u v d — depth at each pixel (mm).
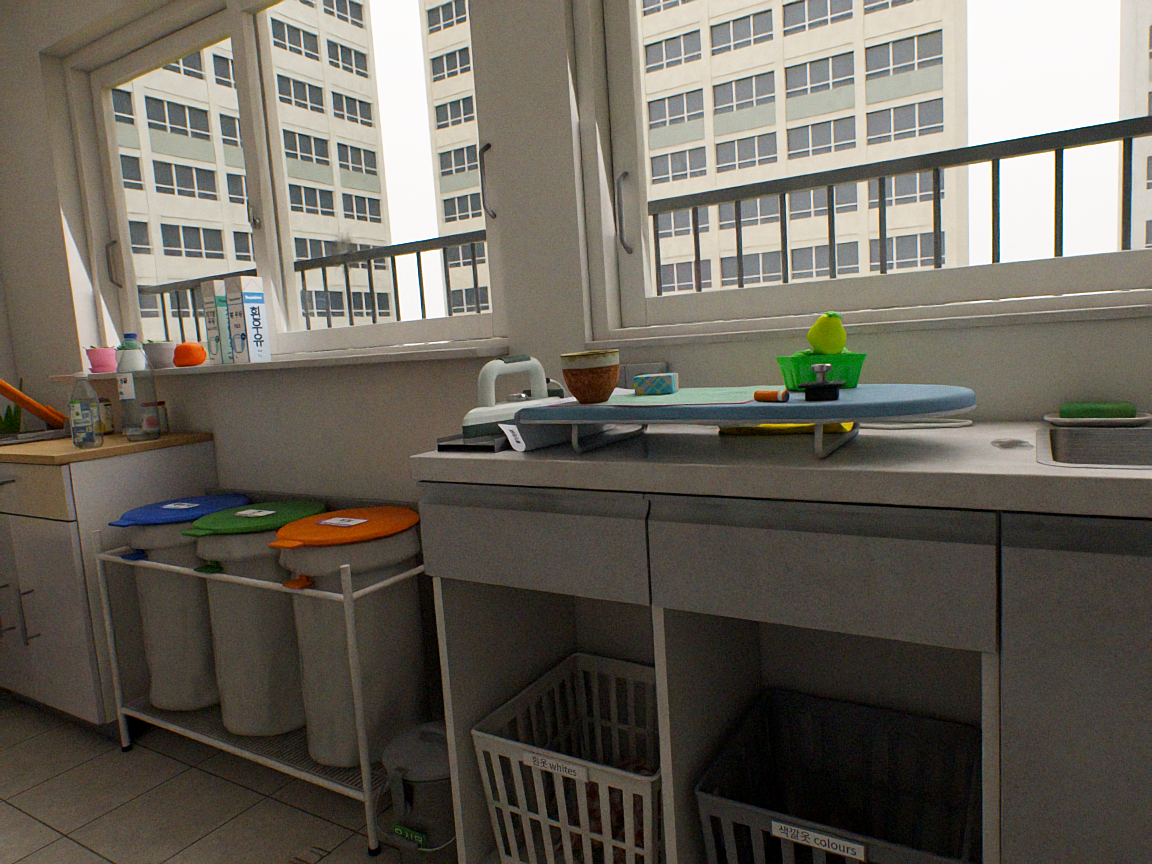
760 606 961
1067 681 795
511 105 1582
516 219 1612
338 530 1601
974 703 1249
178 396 2345
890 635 882
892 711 1277
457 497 1219
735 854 1080
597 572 1083
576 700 1593
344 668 1580
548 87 1531
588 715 1663
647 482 1011
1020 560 802
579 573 1100
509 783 1382
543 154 1557
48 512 1994
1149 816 772
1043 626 799
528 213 1595
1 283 2836
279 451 2125
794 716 1365
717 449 1087
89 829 1689
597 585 1086
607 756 1651
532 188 1582
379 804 1711
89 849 1618
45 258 2654
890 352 1262
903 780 1326
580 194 1544
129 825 1694
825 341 1065
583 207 1555
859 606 897
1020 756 827
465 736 1331
